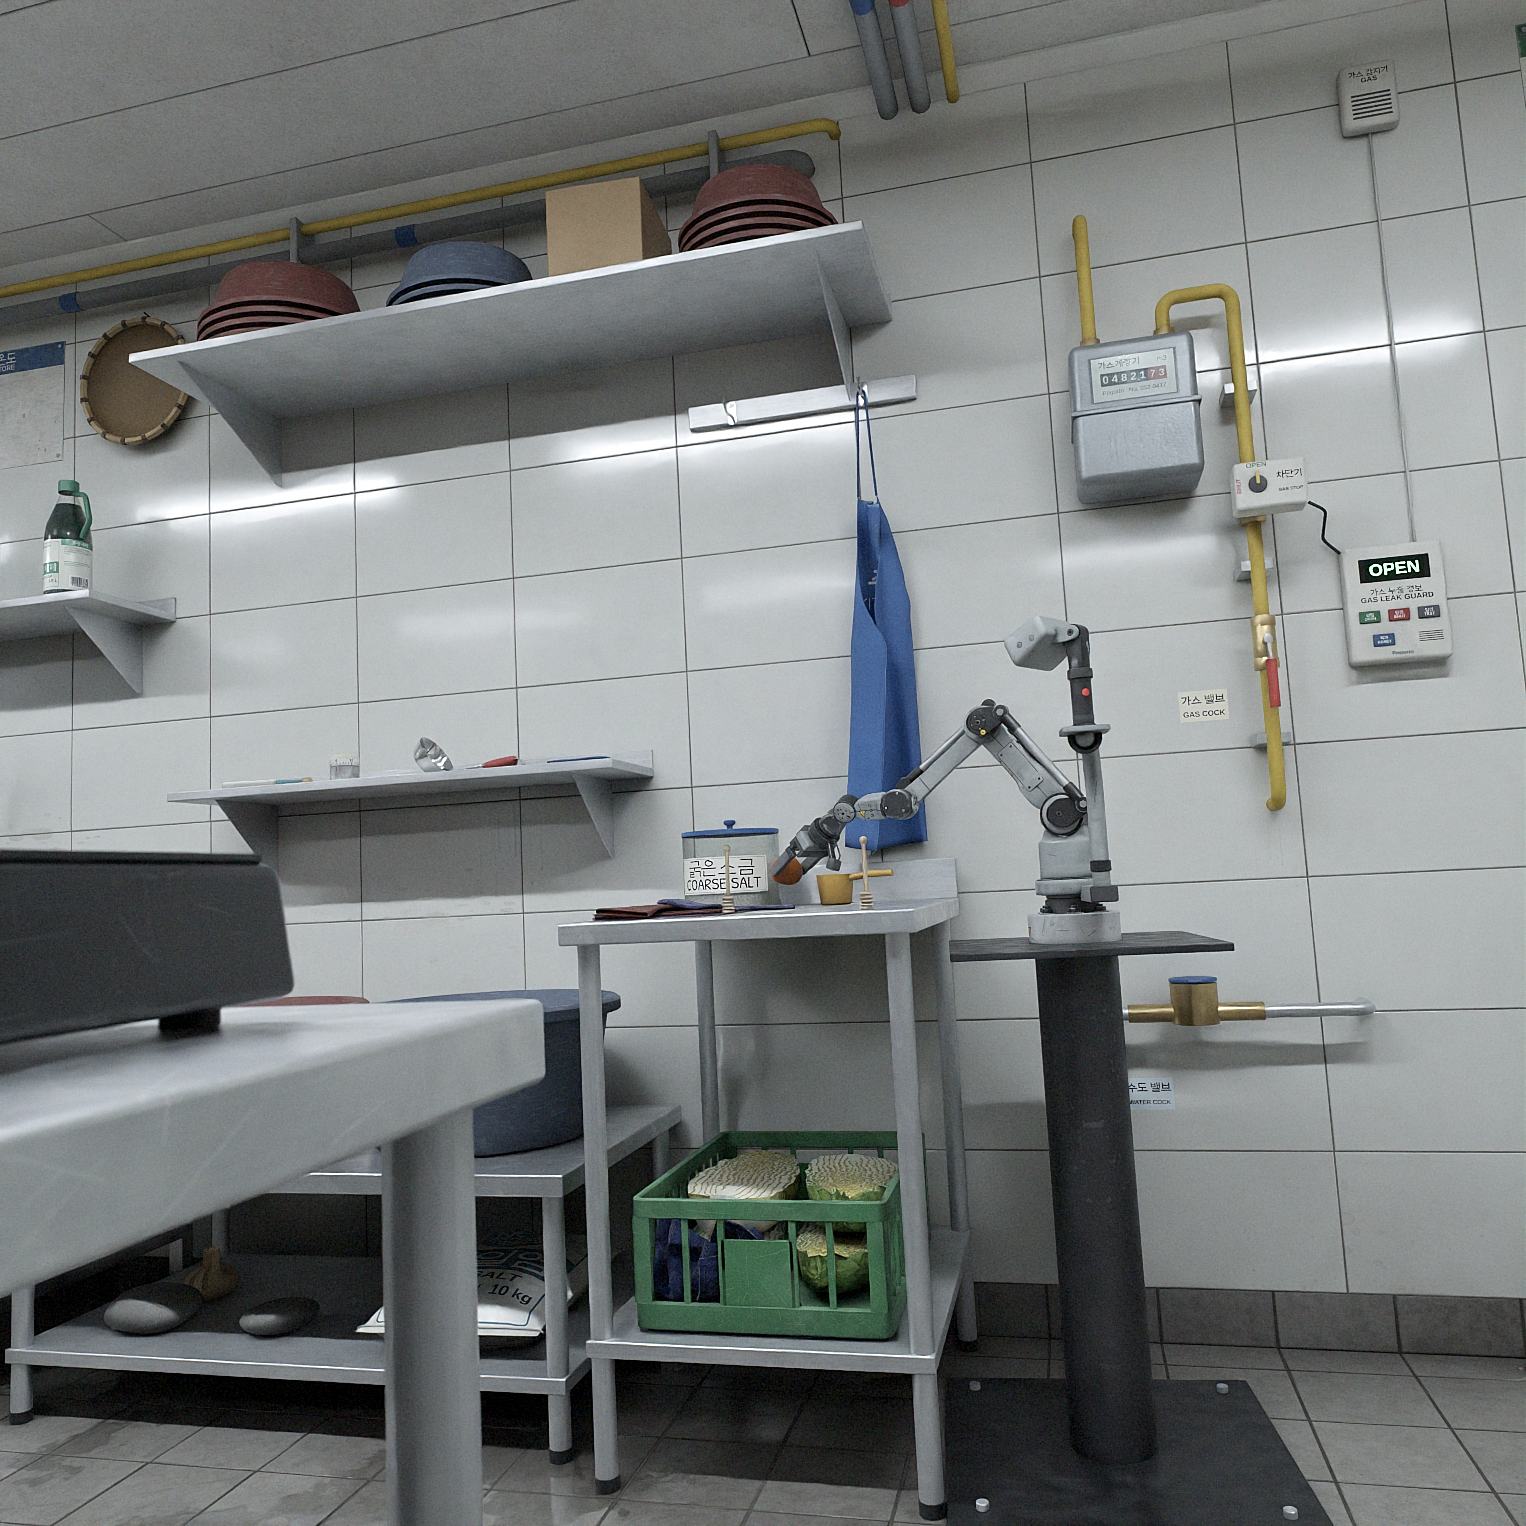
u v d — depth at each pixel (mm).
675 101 2672
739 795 2614
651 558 2714
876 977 2507
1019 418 2536
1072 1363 1874
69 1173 275
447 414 2876
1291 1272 2266
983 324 2574
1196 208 2484
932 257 2614
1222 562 2410
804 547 2628
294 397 2863
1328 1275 2251
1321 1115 2277
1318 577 2363
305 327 2534
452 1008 499
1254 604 2312
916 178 2639
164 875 416
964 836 2488
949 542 2550
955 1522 1682
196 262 3098
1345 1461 1824
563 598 2759
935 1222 2434
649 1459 1942
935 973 2400
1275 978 2318
